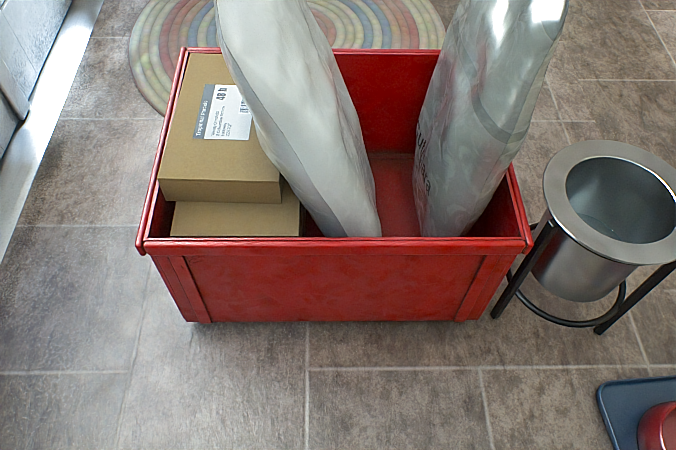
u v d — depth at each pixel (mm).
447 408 747
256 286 699
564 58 1187
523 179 986
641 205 688
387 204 919
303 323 814
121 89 1094
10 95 974
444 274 681
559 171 648
